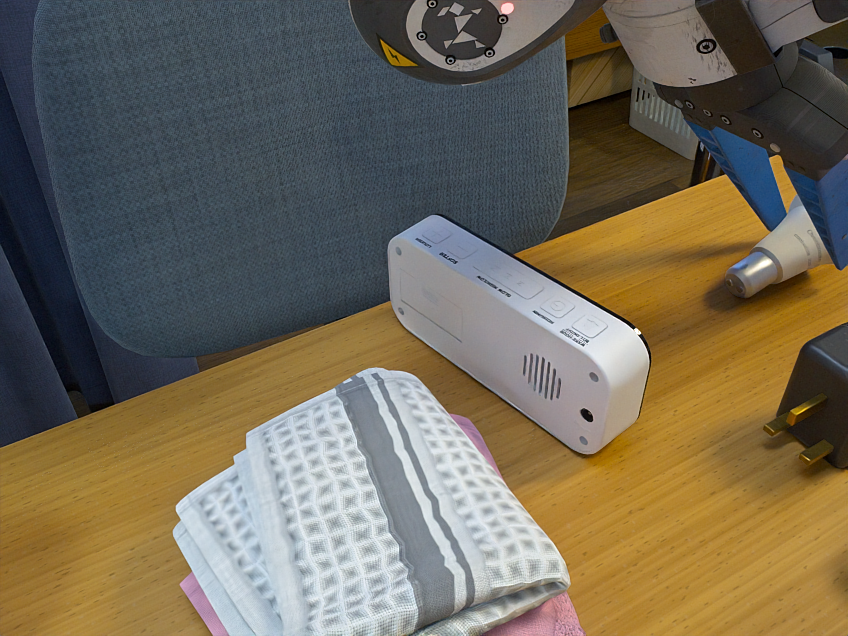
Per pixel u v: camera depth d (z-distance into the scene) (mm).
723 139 475
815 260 507
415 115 657
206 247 639
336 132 648
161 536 385
